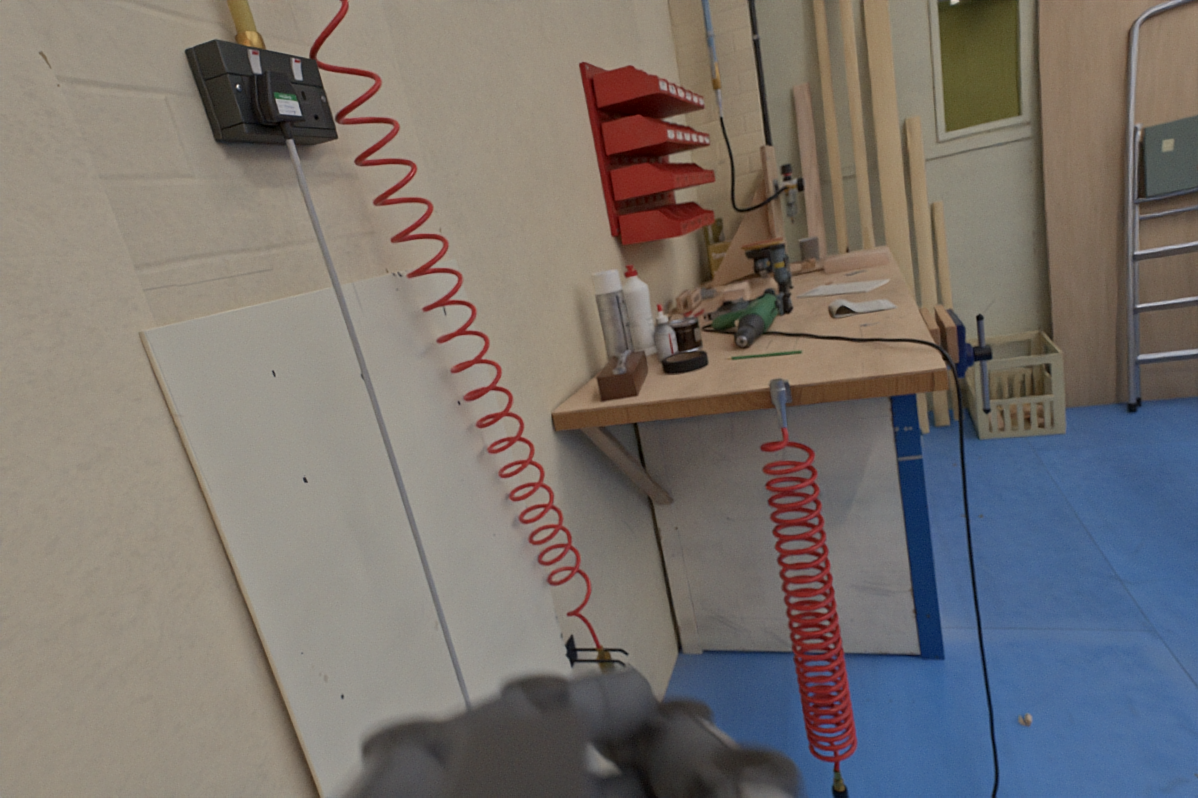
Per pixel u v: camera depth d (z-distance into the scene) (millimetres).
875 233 3456
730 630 2038
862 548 1852
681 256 2705
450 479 1056
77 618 585
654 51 2622
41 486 571
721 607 2024
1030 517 2460
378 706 859
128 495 631
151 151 688
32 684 556
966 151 3254
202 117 746
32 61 608
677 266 2628
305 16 907
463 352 1139
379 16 1053
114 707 605
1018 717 1651
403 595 925
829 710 1367
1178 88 2944
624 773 174
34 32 614
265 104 748
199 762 669
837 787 1451
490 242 1289
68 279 605
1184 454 2682
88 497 601
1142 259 3039
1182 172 2937
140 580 633
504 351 1293
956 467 2939
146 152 683
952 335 1454
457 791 62
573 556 1483
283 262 824
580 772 65
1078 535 2302
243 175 785
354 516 863
